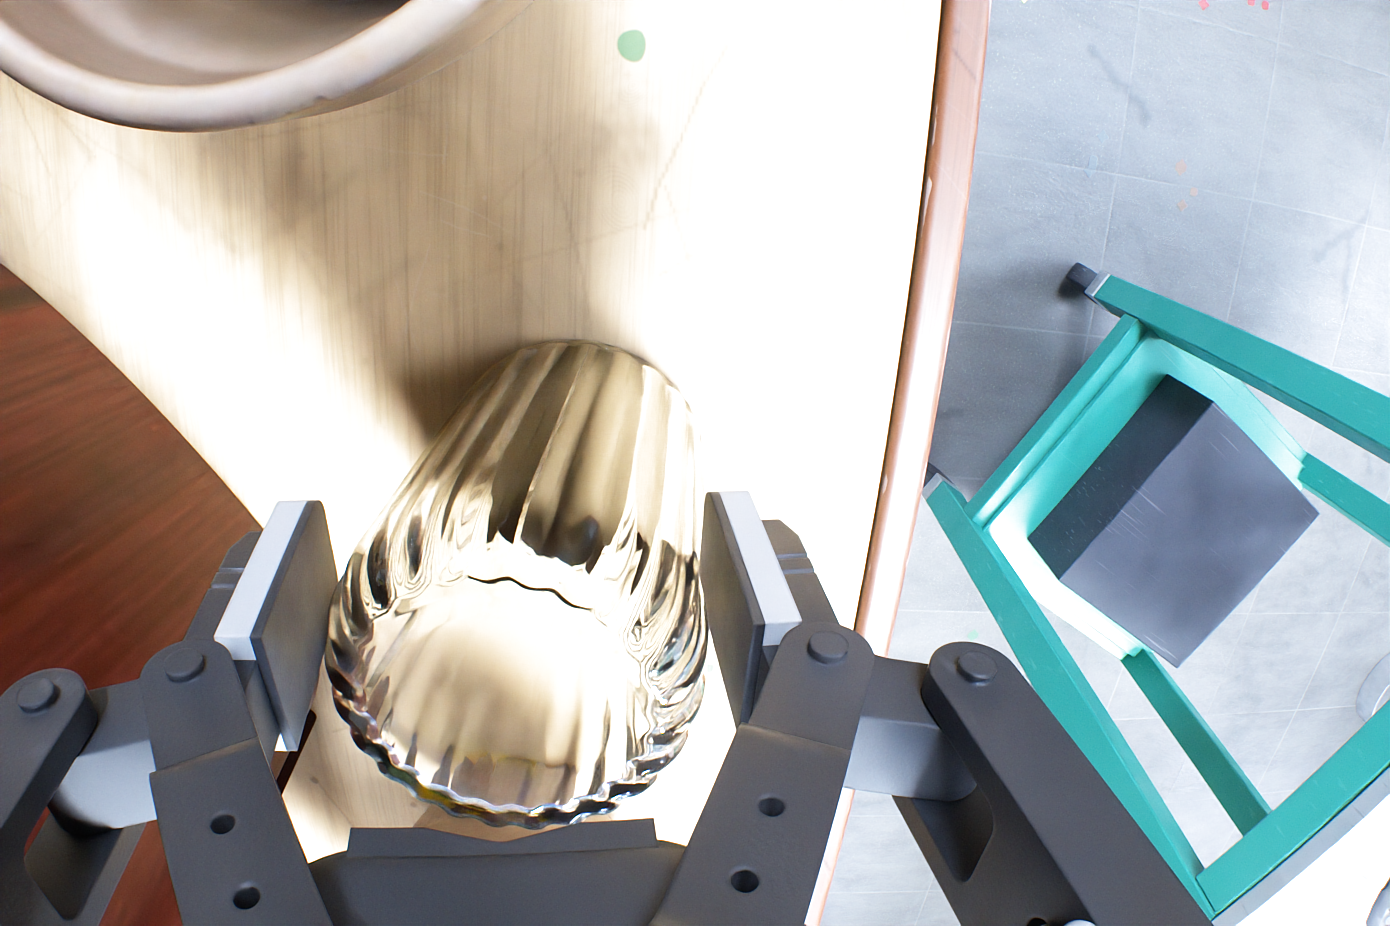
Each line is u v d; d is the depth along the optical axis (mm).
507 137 184
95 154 182
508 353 204
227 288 197
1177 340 786
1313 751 1392
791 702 94
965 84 178
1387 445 487
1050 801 81
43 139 179
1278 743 1378
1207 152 971
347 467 216
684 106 181
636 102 181
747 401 209
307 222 191
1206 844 1484
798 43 176
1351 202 987
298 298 198
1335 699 1340
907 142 184
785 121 183
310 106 92
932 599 1233
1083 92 949
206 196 187
